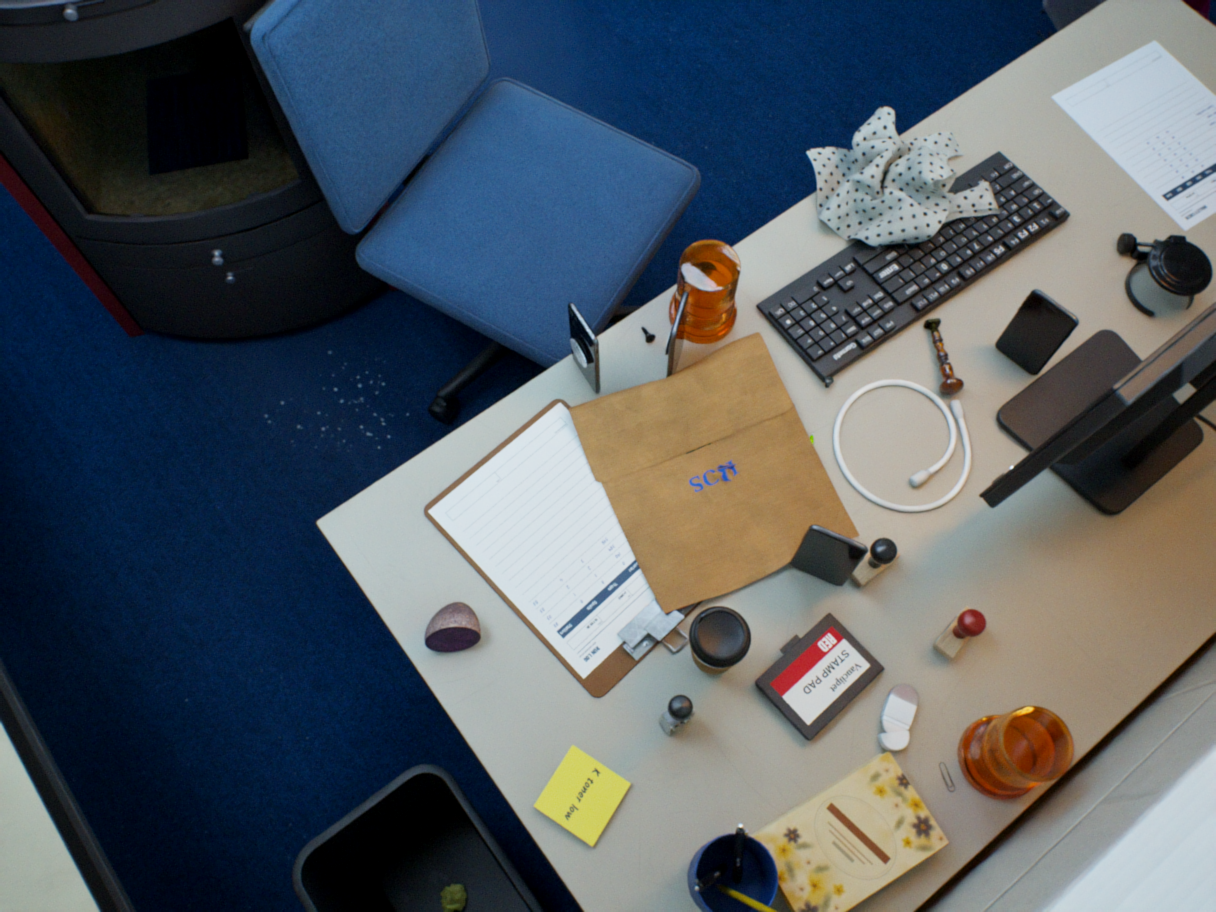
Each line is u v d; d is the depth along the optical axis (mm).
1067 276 1389
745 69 2487
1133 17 1576
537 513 1247
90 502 2040
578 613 1199
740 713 1159
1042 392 1305
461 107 1830
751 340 1287
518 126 1822
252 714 1881
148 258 1876
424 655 1182
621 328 1353
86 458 2077
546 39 2519
